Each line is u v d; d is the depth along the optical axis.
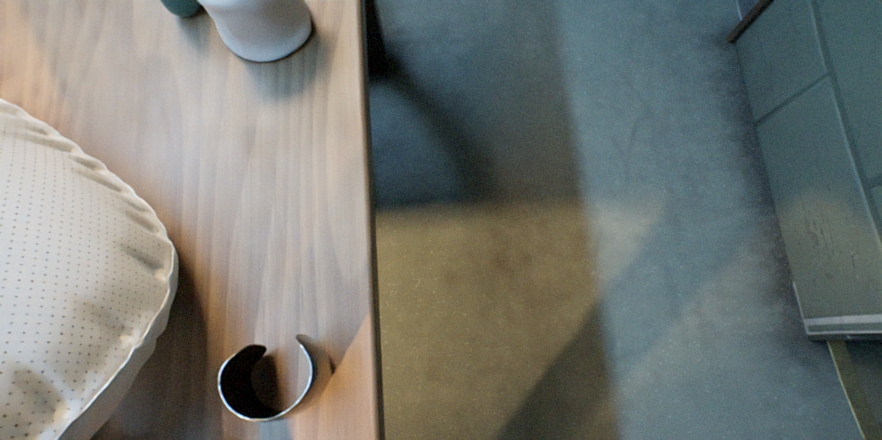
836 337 0.999
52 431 0.238
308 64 0.406
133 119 0.400
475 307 1.109
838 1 0.956
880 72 0.884
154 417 0.345
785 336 1.074
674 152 1.181
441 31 1.278
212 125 0.396
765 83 1.137
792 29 1.053
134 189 0.385
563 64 1.245
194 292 0.365
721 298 1.097
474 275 1.126
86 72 0.411
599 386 1.062
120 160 0.391
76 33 0.420
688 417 1.042
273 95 0.401
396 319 1.109
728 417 1.039
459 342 1.092
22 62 0.414
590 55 1.248
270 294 0.363
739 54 1.222
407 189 1.180
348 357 0.350
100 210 0.301
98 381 0.258
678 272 1.114
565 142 1.196
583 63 1.243
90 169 0.332
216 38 0.415
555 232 1.144
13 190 0.272
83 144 0.396
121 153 0.393
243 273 0.367
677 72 1.229
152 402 0.347
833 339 1.007
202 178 0.386
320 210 0.377
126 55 0.414
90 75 0.410
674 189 1.159
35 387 0.238
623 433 1.038
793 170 1.070
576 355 1.078
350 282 0.363
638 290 1.107
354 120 0.393
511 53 1.257
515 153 1.193
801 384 1.051
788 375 1.056
